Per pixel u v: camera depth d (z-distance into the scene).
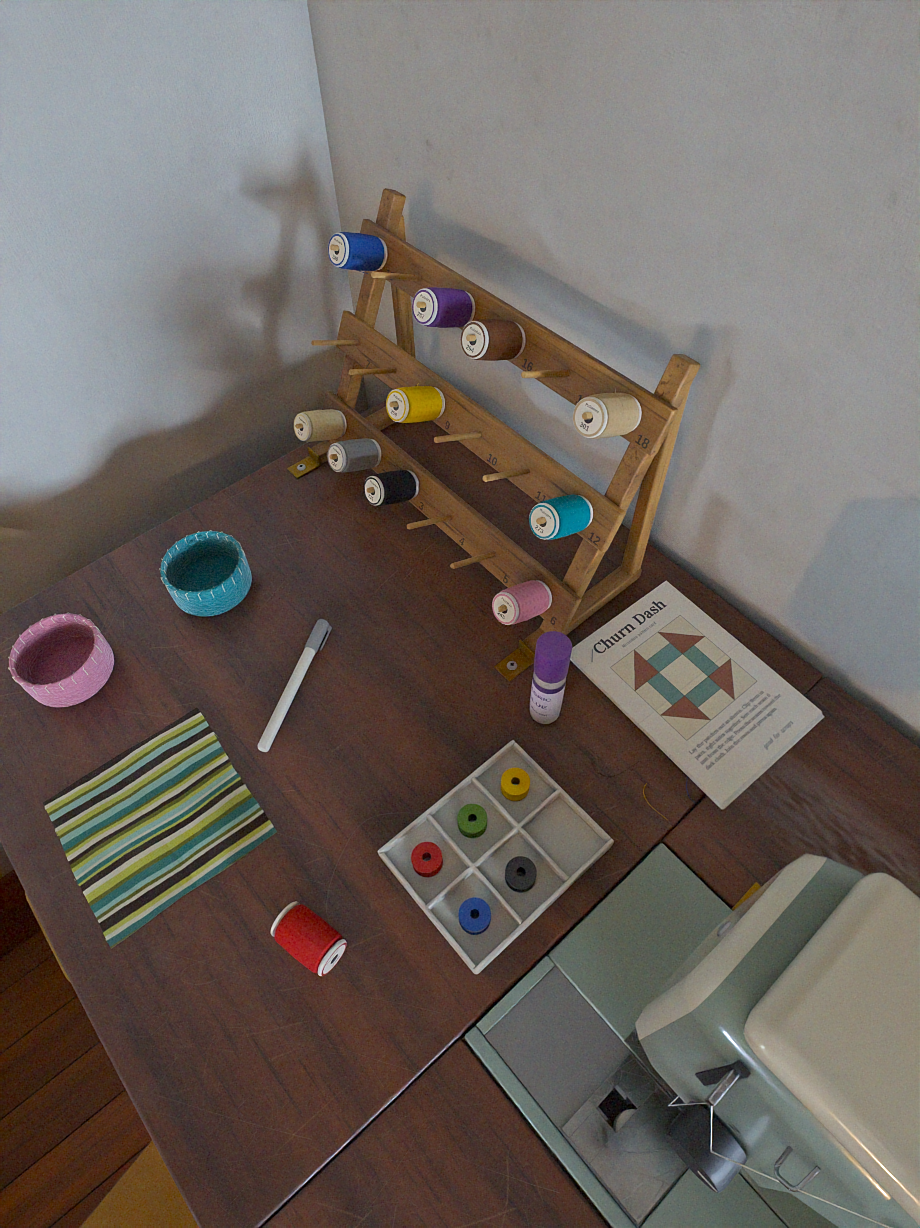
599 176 0.495
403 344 0.698
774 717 0.549
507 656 0.589
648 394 0.468
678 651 0.584
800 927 0.252
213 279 0.726
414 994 0.451
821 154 0.379
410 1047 0.434
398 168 0.655
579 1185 0.394
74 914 0.481
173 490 0.855
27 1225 0.966
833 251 0.403
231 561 0.648
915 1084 0.212
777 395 0.484
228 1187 0.395
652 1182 0.393
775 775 0.529
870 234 0.382
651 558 0.647
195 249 0.695
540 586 0.559
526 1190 0.393
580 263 0.553
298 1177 0.398
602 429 0.450
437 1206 0.389
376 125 0.644
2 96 0.525
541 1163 0.400
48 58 0.528
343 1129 0.410
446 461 0.722
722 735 0.542
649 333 0.539
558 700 0.529
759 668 0.574
